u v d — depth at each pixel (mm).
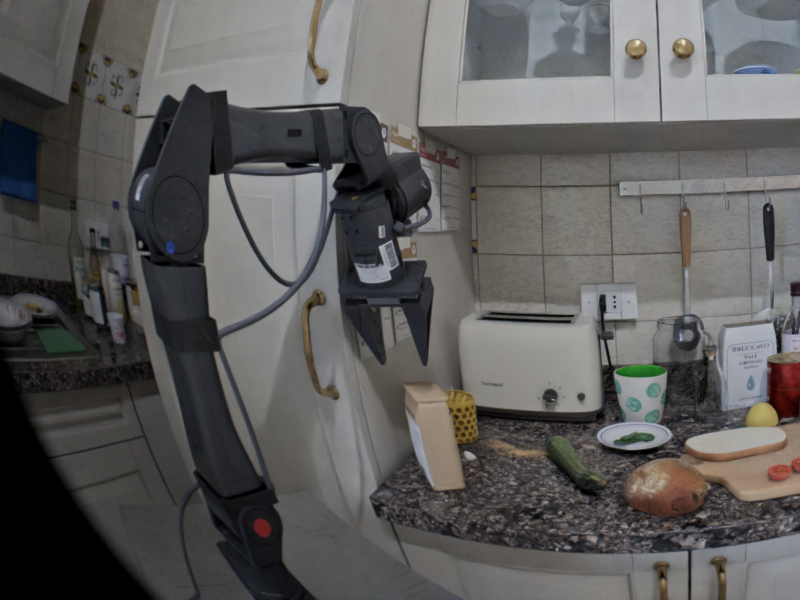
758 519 413
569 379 772
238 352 437
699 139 969
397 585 237
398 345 608
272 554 143
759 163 1121
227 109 261
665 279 1061
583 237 1070
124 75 772
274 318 458
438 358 754
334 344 460
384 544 392
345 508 406
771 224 1031
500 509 432
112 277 477
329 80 524
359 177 460
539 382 766
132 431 260
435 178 843
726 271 1070
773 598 407
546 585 404
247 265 468
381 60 635
